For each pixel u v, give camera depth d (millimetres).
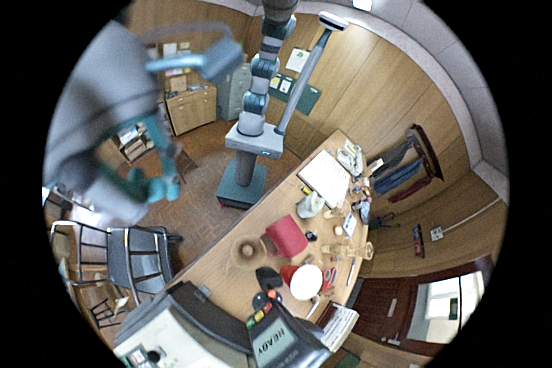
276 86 1317
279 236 225
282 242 221
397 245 781
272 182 1534
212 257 201
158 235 489
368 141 1054
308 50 668
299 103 1357
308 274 194
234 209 1162
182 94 870
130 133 474
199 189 1114
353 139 1196
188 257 701
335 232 346
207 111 1472
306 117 1461
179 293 79
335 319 122
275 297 184
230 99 1531
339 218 401
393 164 871
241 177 891
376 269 842
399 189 965
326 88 982
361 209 487
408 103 356
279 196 361
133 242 297
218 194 895
